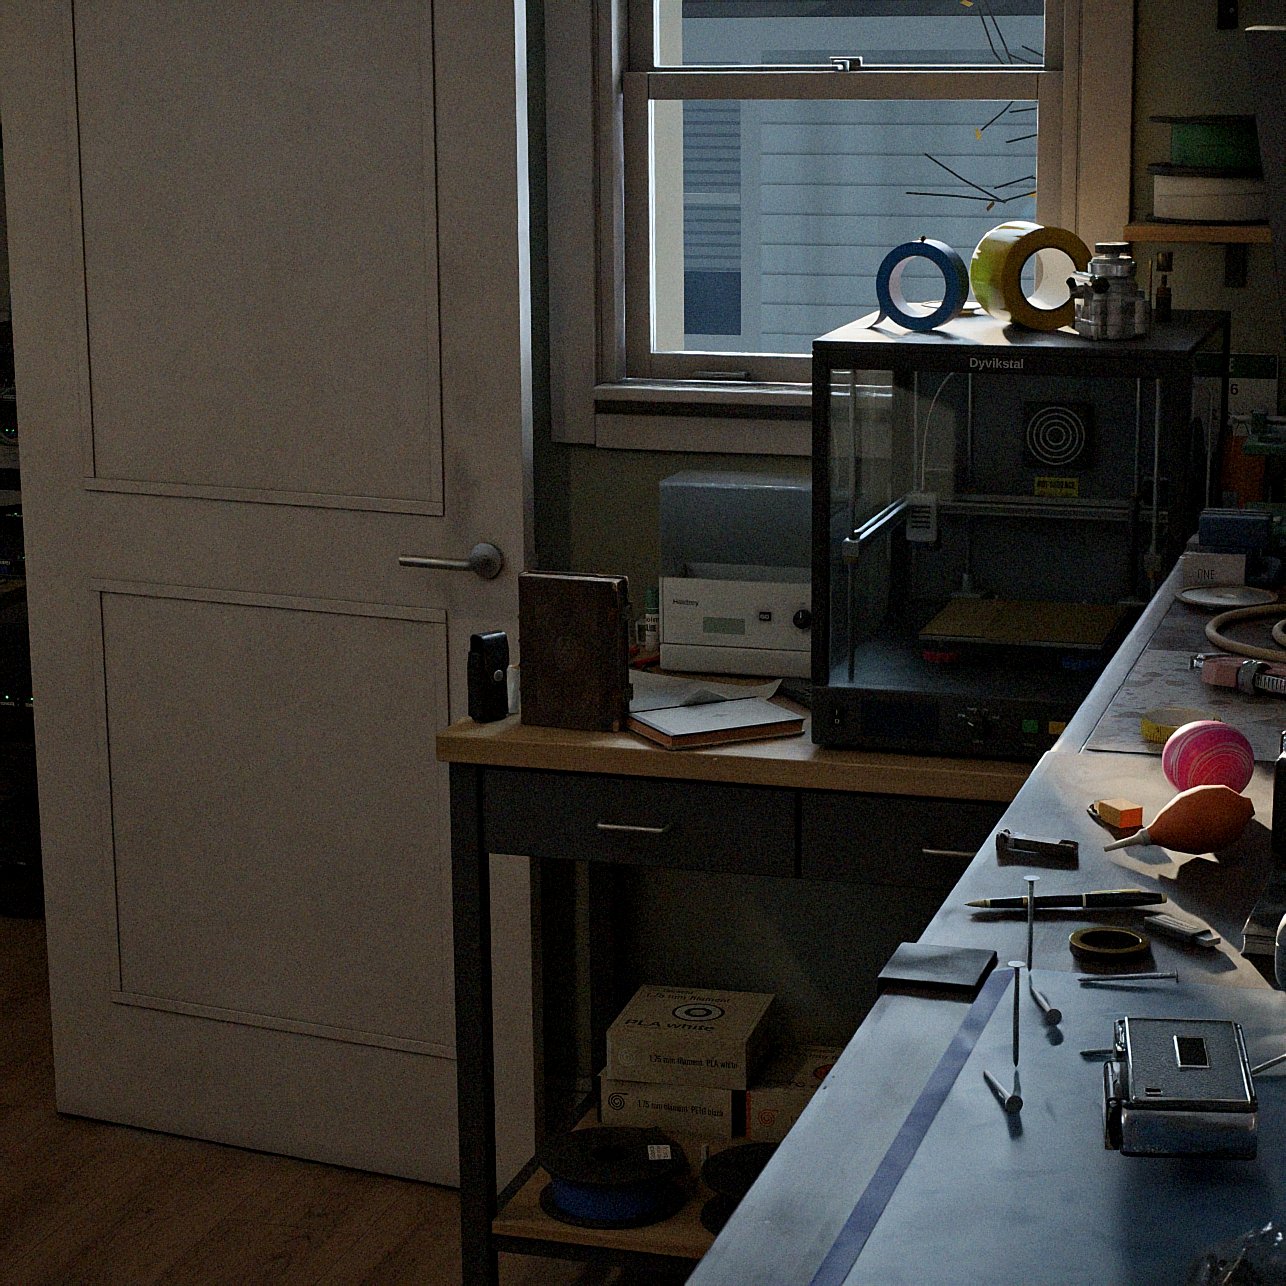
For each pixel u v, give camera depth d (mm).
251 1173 4456
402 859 4298
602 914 4320
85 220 4318
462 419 4103
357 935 4361
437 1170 4384
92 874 4561
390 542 4197
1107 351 3381
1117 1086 1418
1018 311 3553
